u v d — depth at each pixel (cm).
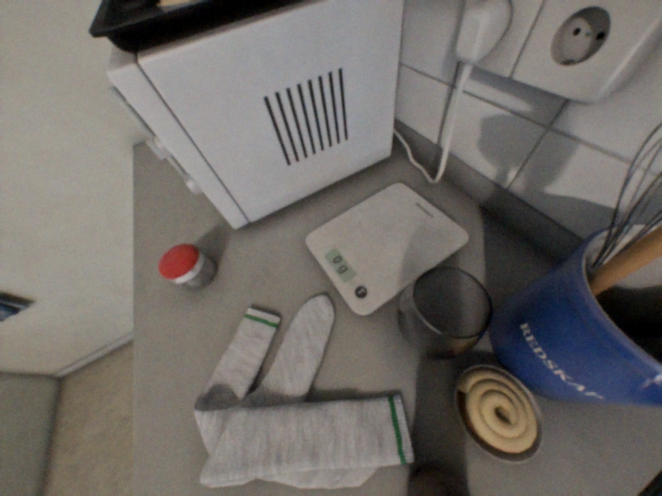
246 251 41.2
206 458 25.7
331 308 32.8
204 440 24.7
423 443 24.2
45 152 60.9
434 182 41.1
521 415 22.5
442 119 39.5
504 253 34.8
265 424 24.6
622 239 18.6
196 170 31.7
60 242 77.7
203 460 25.7
